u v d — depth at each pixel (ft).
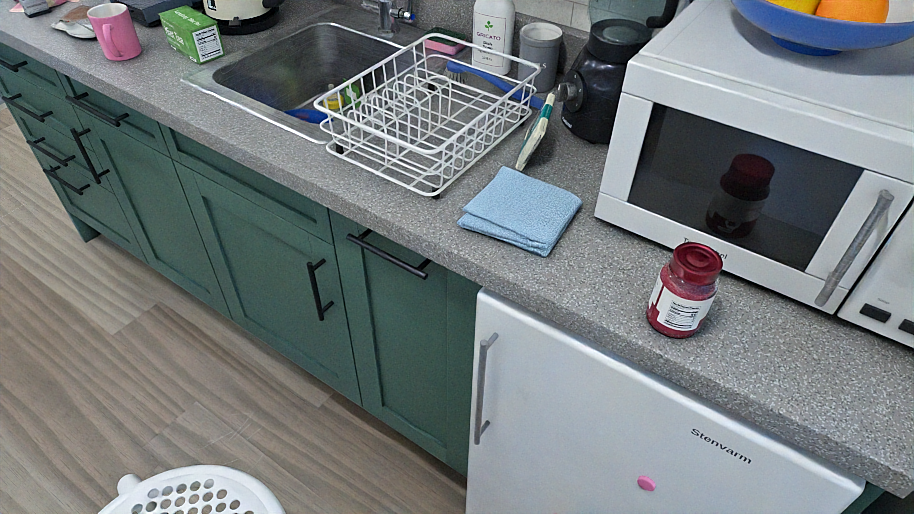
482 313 3.110
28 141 5.889
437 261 3.066
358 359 4.645
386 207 3.185
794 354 2.525
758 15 2.366
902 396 2.384
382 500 5.110
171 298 6.710
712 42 2.608
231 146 3.618
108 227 6.500
